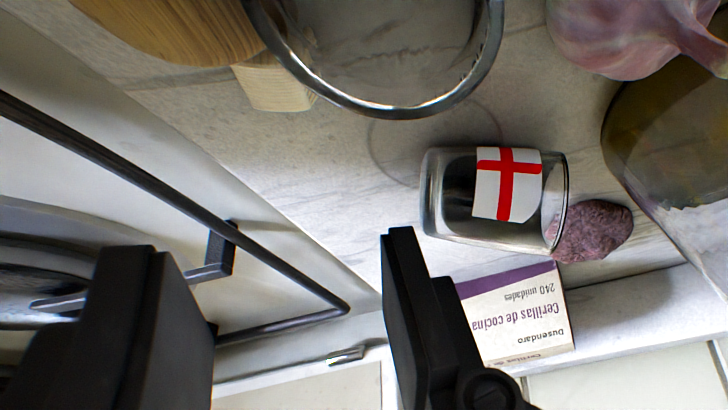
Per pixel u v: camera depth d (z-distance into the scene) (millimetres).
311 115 192
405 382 96
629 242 324
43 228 263
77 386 67
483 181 195
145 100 181
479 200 196
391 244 98
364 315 412
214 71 172
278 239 297
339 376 377
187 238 285
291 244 303
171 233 279
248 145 202
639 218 298
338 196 238
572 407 363
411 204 251
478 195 195
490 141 218
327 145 207
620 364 368
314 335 416
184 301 91
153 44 120
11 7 160
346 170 222
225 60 125
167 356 79
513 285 328
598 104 208
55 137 200
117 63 170
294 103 166
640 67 146
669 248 341
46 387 75
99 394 67
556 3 136
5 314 287
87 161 230
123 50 167
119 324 74
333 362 380
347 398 368
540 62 185
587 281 372
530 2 164
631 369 364
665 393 352
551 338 305
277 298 364
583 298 373
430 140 212
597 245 291
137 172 219
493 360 312
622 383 362
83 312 75
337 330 412
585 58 143
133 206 257
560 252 294
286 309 383
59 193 247
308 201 238
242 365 420
